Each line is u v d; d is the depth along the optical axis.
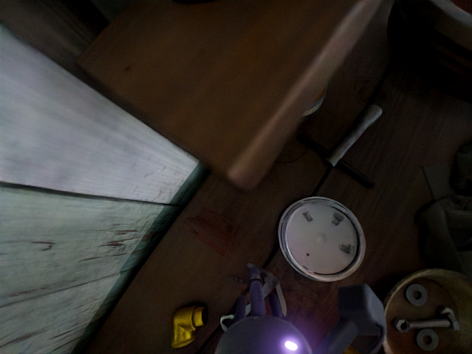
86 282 0.214
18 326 0.138
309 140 0.256
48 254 0.142
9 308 0.124
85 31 0.083
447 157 0.199
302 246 0.191
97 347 0.266
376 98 0.259
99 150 0.141
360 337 0.171
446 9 0.152
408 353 0.145
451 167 0.193
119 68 0.056
